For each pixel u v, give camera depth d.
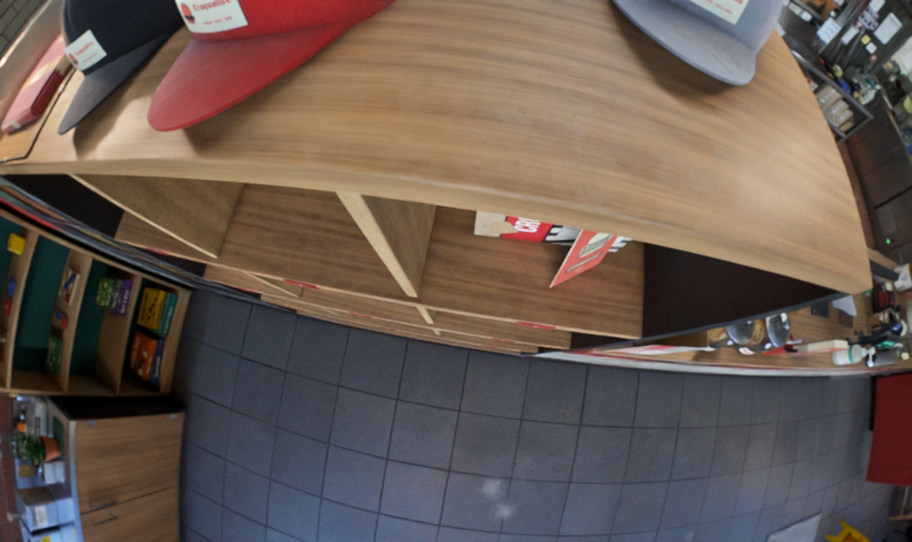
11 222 0.603
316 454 1.541
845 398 1.539
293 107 0.165
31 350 0.731
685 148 0.161
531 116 0.163
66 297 0.889
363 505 1.468
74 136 0.173
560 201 0.149
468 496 1.497
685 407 1.615
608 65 0.178
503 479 1.524
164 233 0.561
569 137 0.159
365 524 1.435
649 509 1.443
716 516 1.388
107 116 0.176
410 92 0.167
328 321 1.755
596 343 0.713
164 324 1.550
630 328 0.518
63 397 0.797
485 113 0.163
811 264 0.142
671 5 0.175
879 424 1.284
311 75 0.172
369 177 0.155
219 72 0.150
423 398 1.645
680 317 0.415
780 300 0.235
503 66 0.174
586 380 1.677
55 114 0.190
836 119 1.697
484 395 1.654
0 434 0.429
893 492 1.088
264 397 1.618
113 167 0.170
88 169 0.176
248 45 0.156
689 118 0.168
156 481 1.156
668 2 0.176
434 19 0.188
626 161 0.156
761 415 1.569
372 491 1.494
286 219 0.568
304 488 1.480
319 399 1.630
